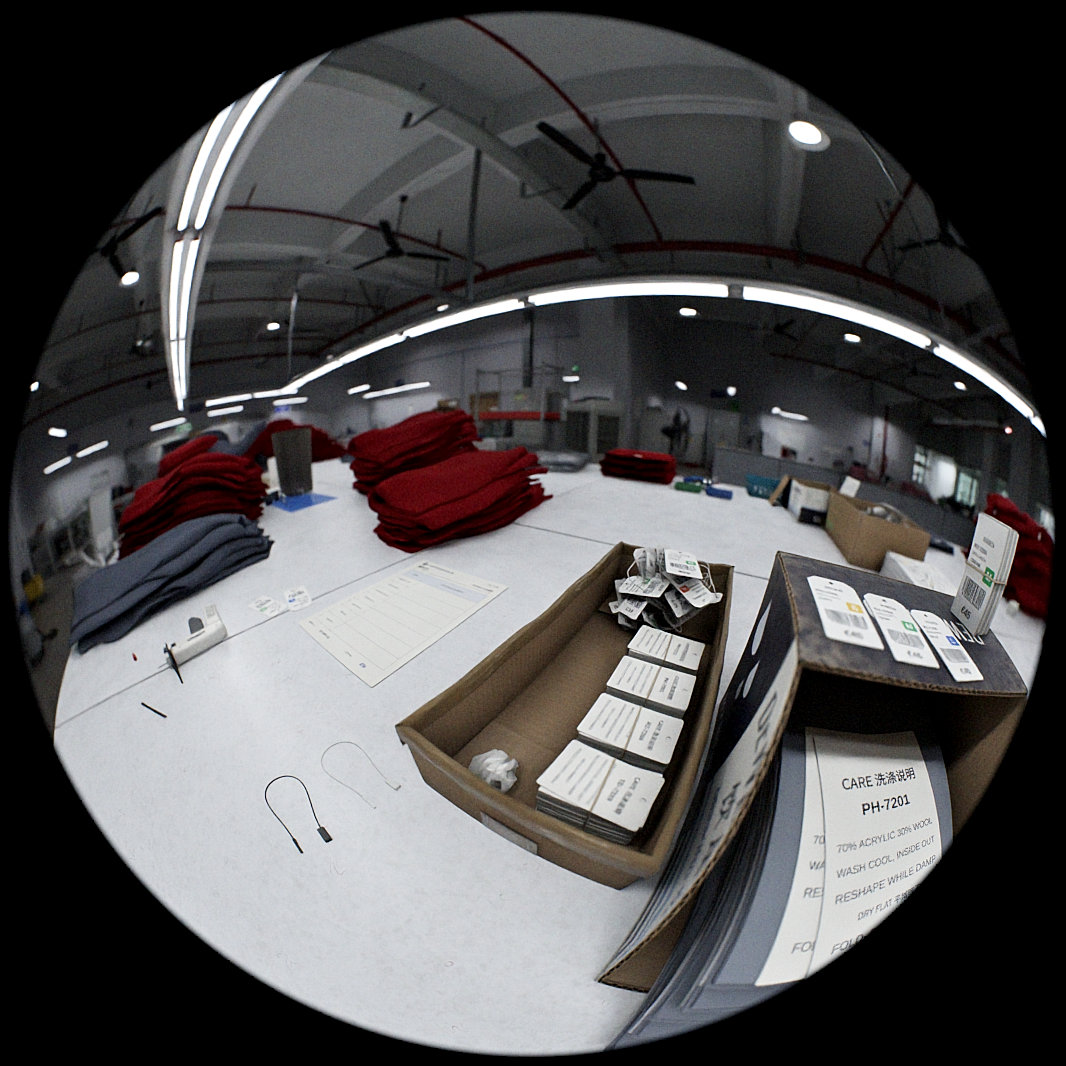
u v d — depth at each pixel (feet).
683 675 0.947
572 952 0.267
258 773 0.593
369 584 1.846
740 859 0.336
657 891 0.380
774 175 3.884
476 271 17.725
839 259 6.673
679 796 0.466
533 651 1.120
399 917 0.323
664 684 0.918
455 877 0.467
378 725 0.920
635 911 0.360
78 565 5.020
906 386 16.016
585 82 2.368
